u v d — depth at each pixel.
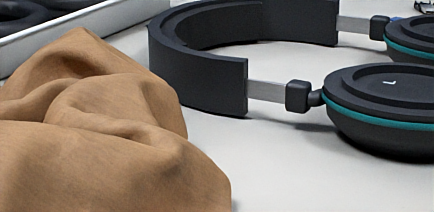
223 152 0.472
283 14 0.655
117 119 0.388
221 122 0.512
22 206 0.326
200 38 0.628
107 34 0.666
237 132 0.498
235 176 0.445
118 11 0.669
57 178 0.341
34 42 0.592
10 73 0.580
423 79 0.494
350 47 0.650
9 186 0.321
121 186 0.352
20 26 0.603
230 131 0.499
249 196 0.424
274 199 0.422
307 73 0.594
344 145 0.482
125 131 0.380
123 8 0.674
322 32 0.648
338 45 0.654
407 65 0.506
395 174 0.448
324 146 0.481
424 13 0.744
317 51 0.640
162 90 0.441
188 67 0.522
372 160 0.464
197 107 0.528
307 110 0.494
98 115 0.387
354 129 0.466
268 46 0.650
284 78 0.584
